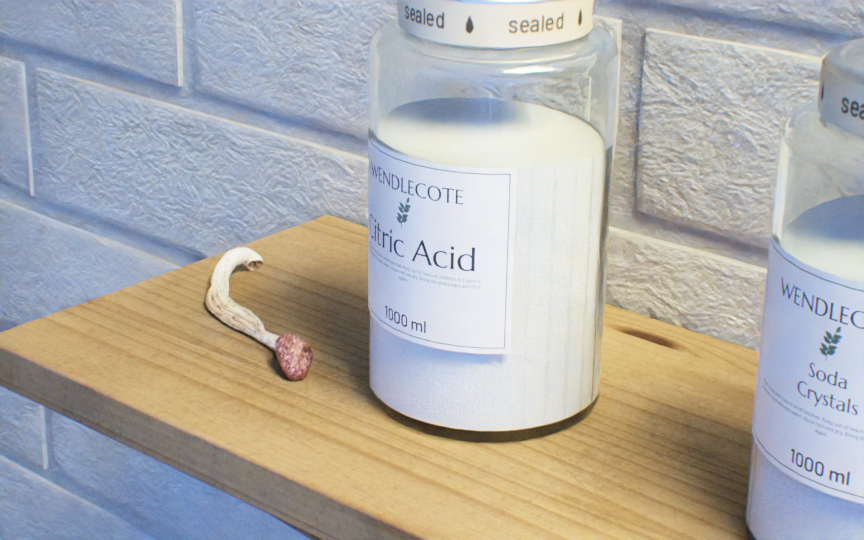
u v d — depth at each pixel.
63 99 1.046
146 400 0.702
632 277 0.796
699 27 0.739
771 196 0.734
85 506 1.155
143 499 1.106
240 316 0.771
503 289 0.644
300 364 0.719
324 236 0.882
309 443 0.669
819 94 0.549
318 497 0.636
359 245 0.871
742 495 0.635
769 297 0.568
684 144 0.757
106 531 1.145
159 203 1.012
